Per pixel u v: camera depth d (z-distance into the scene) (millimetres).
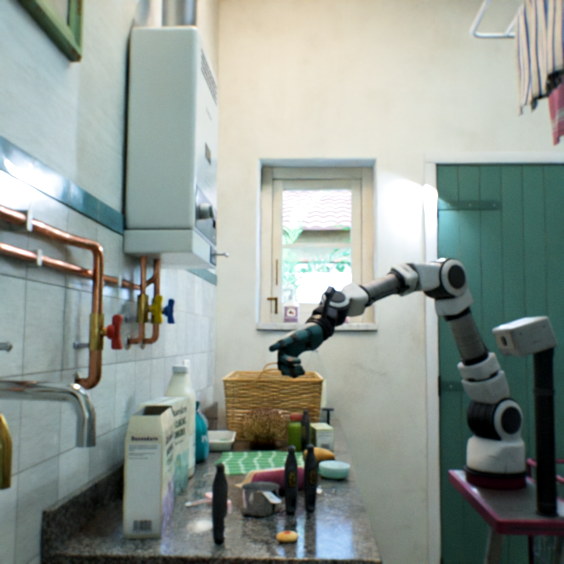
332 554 1013
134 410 1536
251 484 1293
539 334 1349
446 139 2821
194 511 1257
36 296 992
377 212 2808
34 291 984
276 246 2967
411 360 2747
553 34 1462
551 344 1346
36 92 1006
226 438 2101
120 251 1420
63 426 1101
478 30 2855
